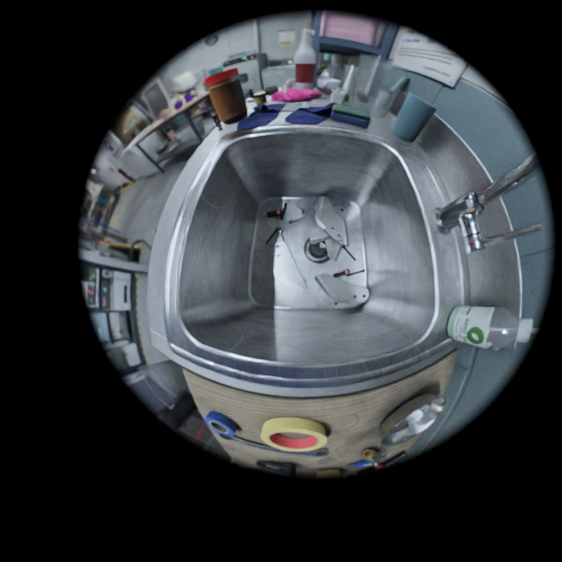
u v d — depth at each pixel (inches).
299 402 3.99
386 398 4.09
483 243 3.55
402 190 8.67
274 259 14.05
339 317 10.61
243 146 8.51
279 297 13.22
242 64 26.59
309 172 12.51
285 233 15.20
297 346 5.76
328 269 14.45
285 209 16.05
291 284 13.48
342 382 3.89
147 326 23.61
